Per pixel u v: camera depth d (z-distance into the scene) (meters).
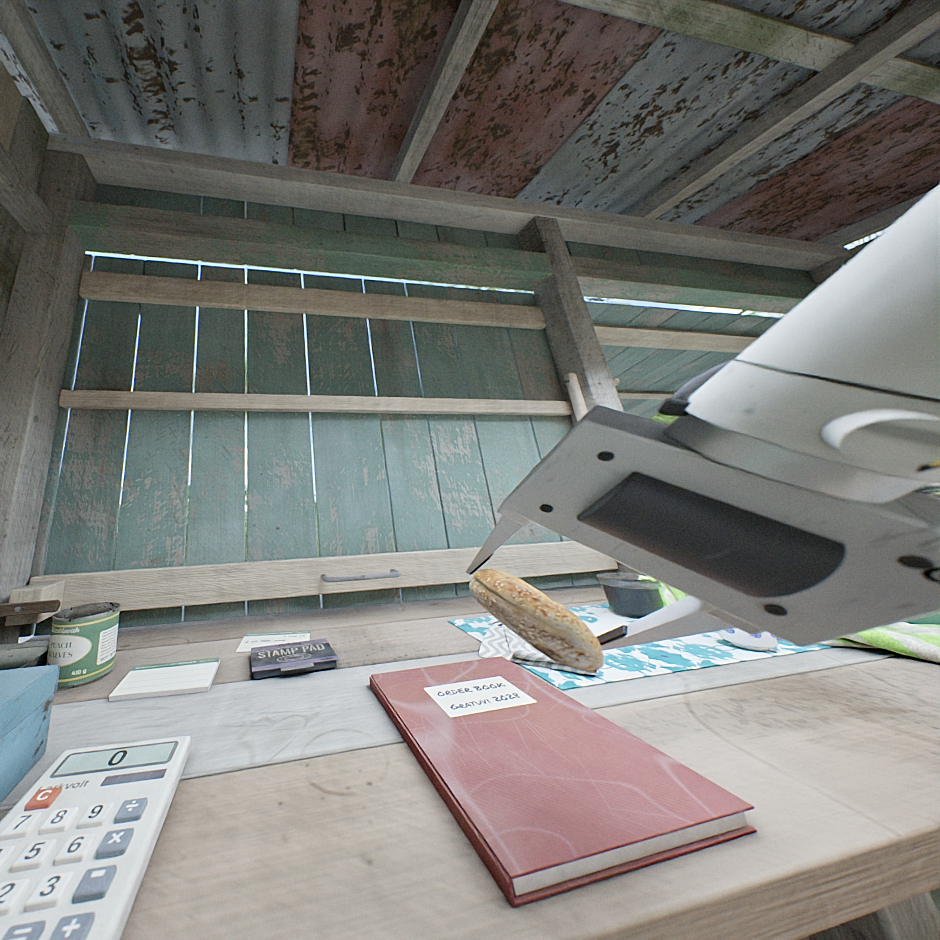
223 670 0.442
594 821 0.204
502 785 0.232
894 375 0.095
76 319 0.755
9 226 0.664
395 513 0.751
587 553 0.779
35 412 0.614
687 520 0.133
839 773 0.246
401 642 0.510
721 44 0.703
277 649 0.473
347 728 0.316
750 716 0.312
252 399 0.744
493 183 1.052
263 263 0.869
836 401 0.103
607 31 0.699
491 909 0.172
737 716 0.312
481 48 0.725
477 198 0.990
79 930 0.154
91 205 0.756
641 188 1.095
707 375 0.149
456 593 0.725
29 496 0.595
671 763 0.245
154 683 0.402
